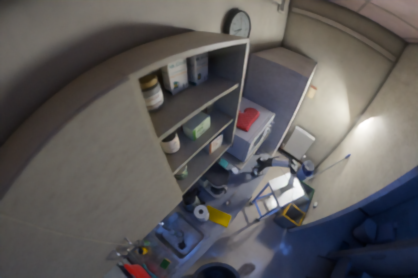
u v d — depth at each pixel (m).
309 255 1.646
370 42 0.626
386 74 0.690
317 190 1.804
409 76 0.355
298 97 1.065
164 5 0.351
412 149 0.325
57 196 0.174
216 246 1.858
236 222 2.082
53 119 0.164
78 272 0.276
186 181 0.837
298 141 2.329
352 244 1.575
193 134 0.677
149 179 0.446
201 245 1.128
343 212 0.930
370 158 0.814
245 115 1.125
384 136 0.672
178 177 0.805
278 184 1.529
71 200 0.211
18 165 0.098
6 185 0.072
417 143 0.289
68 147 0.173
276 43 1.361
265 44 1.177
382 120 0.745
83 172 0.223
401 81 0.464
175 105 0.523
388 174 0.507
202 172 0.874
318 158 2.294
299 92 1.028
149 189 0.474
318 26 0.977
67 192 0.197
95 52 0.294
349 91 1.232
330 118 1.700
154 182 0.478
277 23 1.077
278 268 1.593
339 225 1.871
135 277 0.721
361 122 1.217
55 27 0.134
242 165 1.208
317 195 1.701
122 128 0.269
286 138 2.596
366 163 0.856
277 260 1.676
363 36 0.646
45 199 0.147
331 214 1.067
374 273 0.790
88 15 0.188
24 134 0.144
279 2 0.777
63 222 0.199
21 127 0.163
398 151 0.458
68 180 0.193
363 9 0.394
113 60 0.325
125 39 0.351
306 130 2.167
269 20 0.940
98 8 0.195
